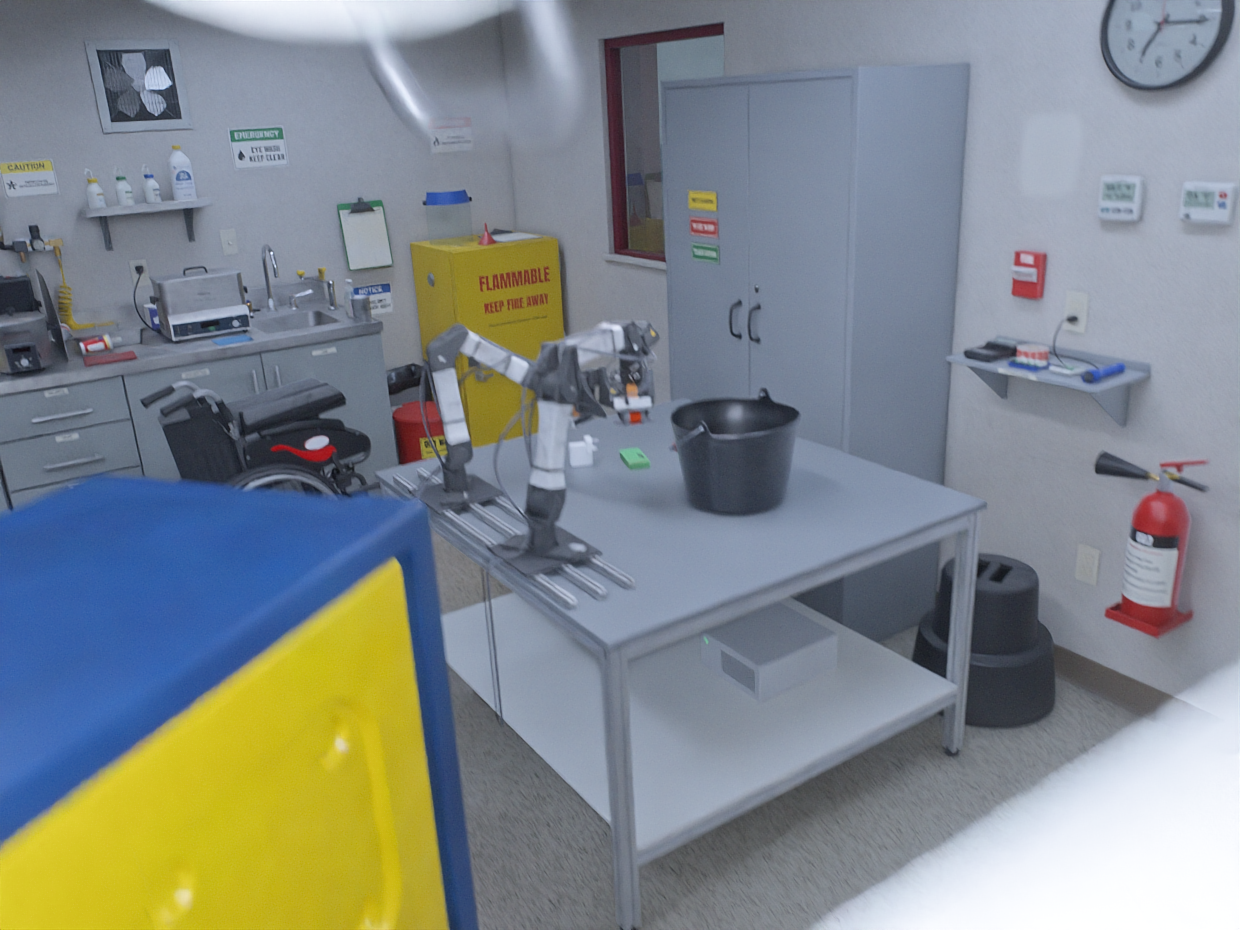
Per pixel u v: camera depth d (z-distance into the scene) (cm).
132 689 85.8
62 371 375.2
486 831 259.9
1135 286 266.8
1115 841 22.9
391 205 501.6
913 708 262.2
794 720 259.6
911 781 270.4
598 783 239.4
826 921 226.4
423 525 124.1
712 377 352.7
